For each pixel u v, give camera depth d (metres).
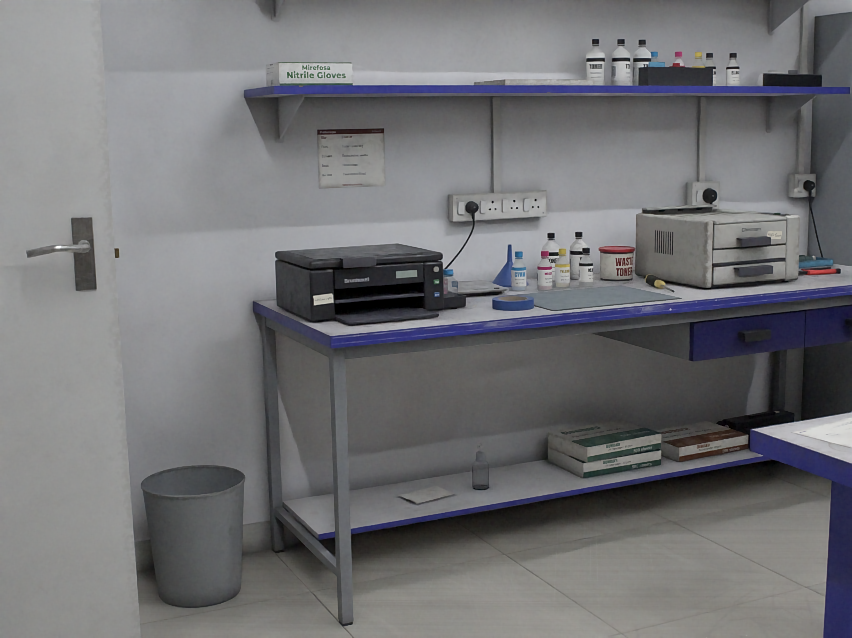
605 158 3.708
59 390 2.324
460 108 3.461
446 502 3.318
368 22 3.296
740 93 3.584
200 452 3.272
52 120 2.240
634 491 3.884
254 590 3.101
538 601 2.996
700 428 3.872
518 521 3.613
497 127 3.510
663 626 2.829
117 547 2.420
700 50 3.806
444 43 3.408
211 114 3.142
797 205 4.085
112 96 3.022
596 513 3.671
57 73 2.230
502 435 3.696
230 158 3.183
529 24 3.519
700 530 3.495
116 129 3.040
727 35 3.845
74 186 2.275
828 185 4.009
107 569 2.418
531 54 3.537
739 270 3.313
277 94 2.951
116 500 2.404
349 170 3.338
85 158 2.276
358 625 2.870
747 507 3.694
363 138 3.342
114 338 2.352
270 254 3.274
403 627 2.854
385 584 3.128
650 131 3.768
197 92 3.117
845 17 3.862
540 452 3.769
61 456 2.345
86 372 2.340
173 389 3.211
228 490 2.962
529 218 3.620
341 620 2.862
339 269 2.877
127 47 3.020
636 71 3.583
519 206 3.560
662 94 3.596
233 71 3.151
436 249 3.497
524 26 3.513
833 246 4.014
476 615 2.917
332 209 3.334
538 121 3.583
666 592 3.036
